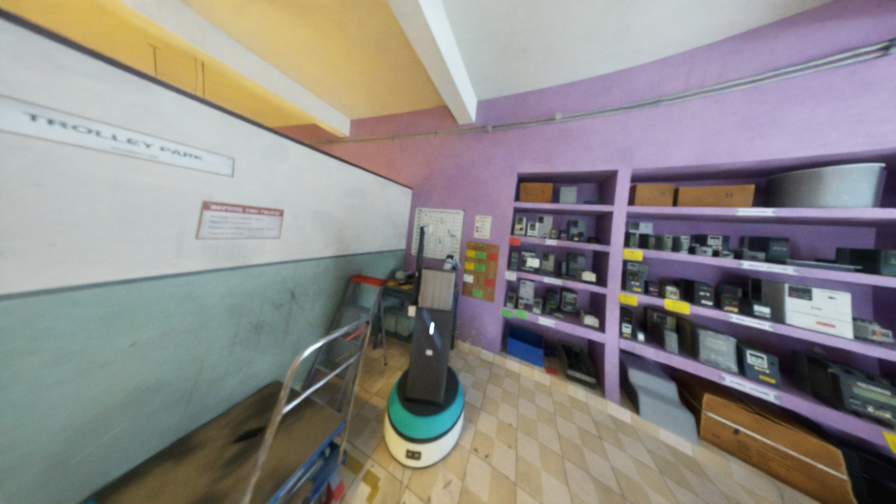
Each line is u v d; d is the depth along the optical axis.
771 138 1.660
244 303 1.322
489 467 1.348
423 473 1.286
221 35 2.204
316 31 1.953
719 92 1.745
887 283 1.511
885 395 1.510
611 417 1.843
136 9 1.899
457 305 2.417
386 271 2.479
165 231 1.074
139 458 1.166
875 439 1.518
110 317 1.018
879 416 1.515
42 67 0.910
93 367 1.020
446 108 2.693
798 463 1.614
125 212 1.004
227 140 1.202
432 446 1.278
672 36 1.740
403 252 2.775
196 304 1.174
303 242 1.565
